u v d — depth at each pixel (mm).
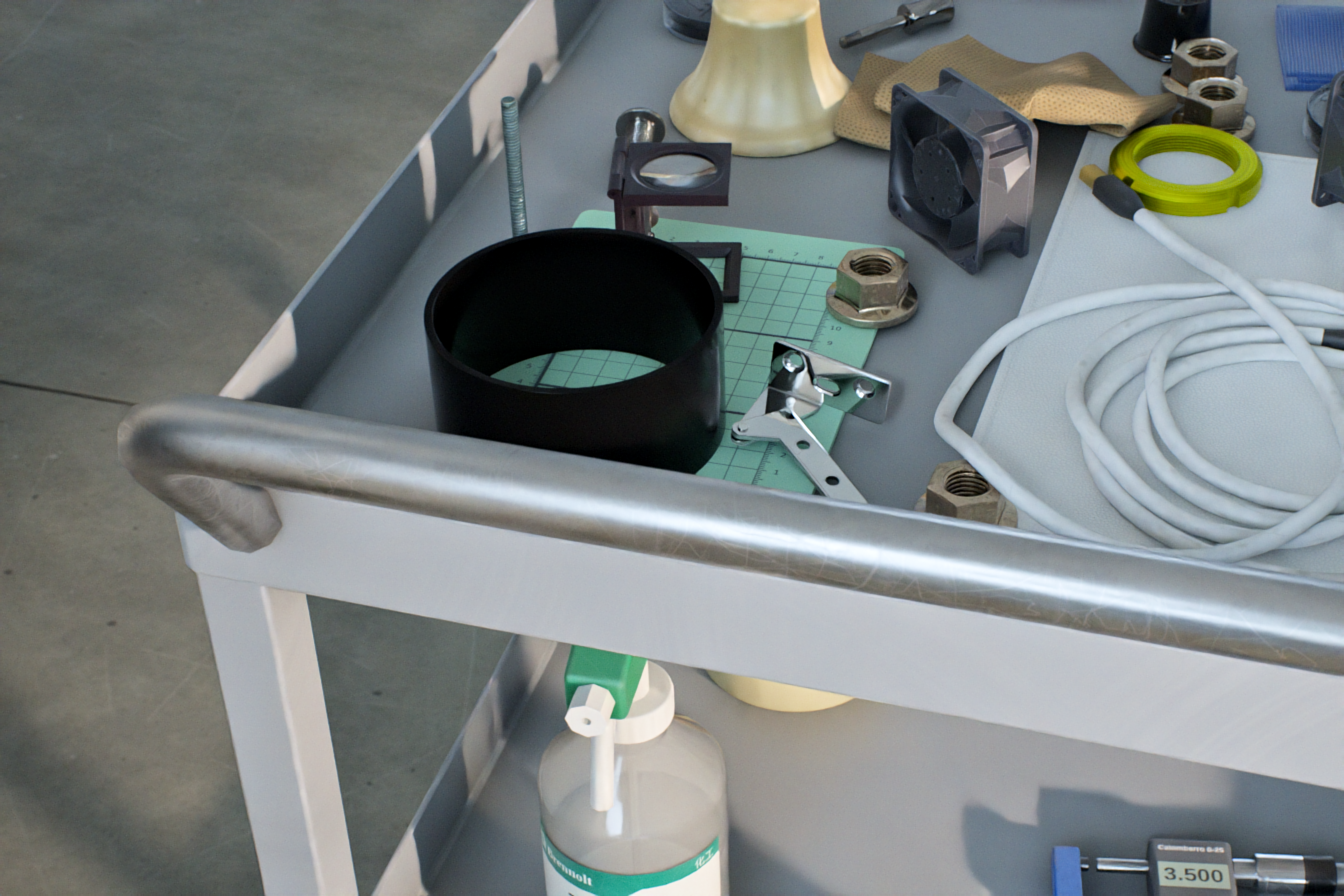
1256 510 739
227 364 2172
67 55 2687
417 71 2630
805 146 948
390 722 1776
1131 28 1028
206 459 619
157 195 2426
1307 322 827
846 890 1020
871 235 897
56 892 1648
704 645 698
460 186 930
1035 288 858
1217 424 787
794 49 939
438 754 1746
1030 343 829
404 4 2768
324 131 2525
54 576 1930
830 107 956
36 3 2798
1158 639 557
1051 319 836
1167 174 920
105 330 2224
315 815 822
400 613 1878
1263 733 652
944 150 860
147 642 1859
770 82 943
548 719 1113
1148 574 554
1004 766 1078
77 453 2067
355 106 2569
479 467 597
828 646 683
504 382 734
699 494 584
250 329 2218
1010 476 729
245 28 2730
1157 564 556
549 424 737
